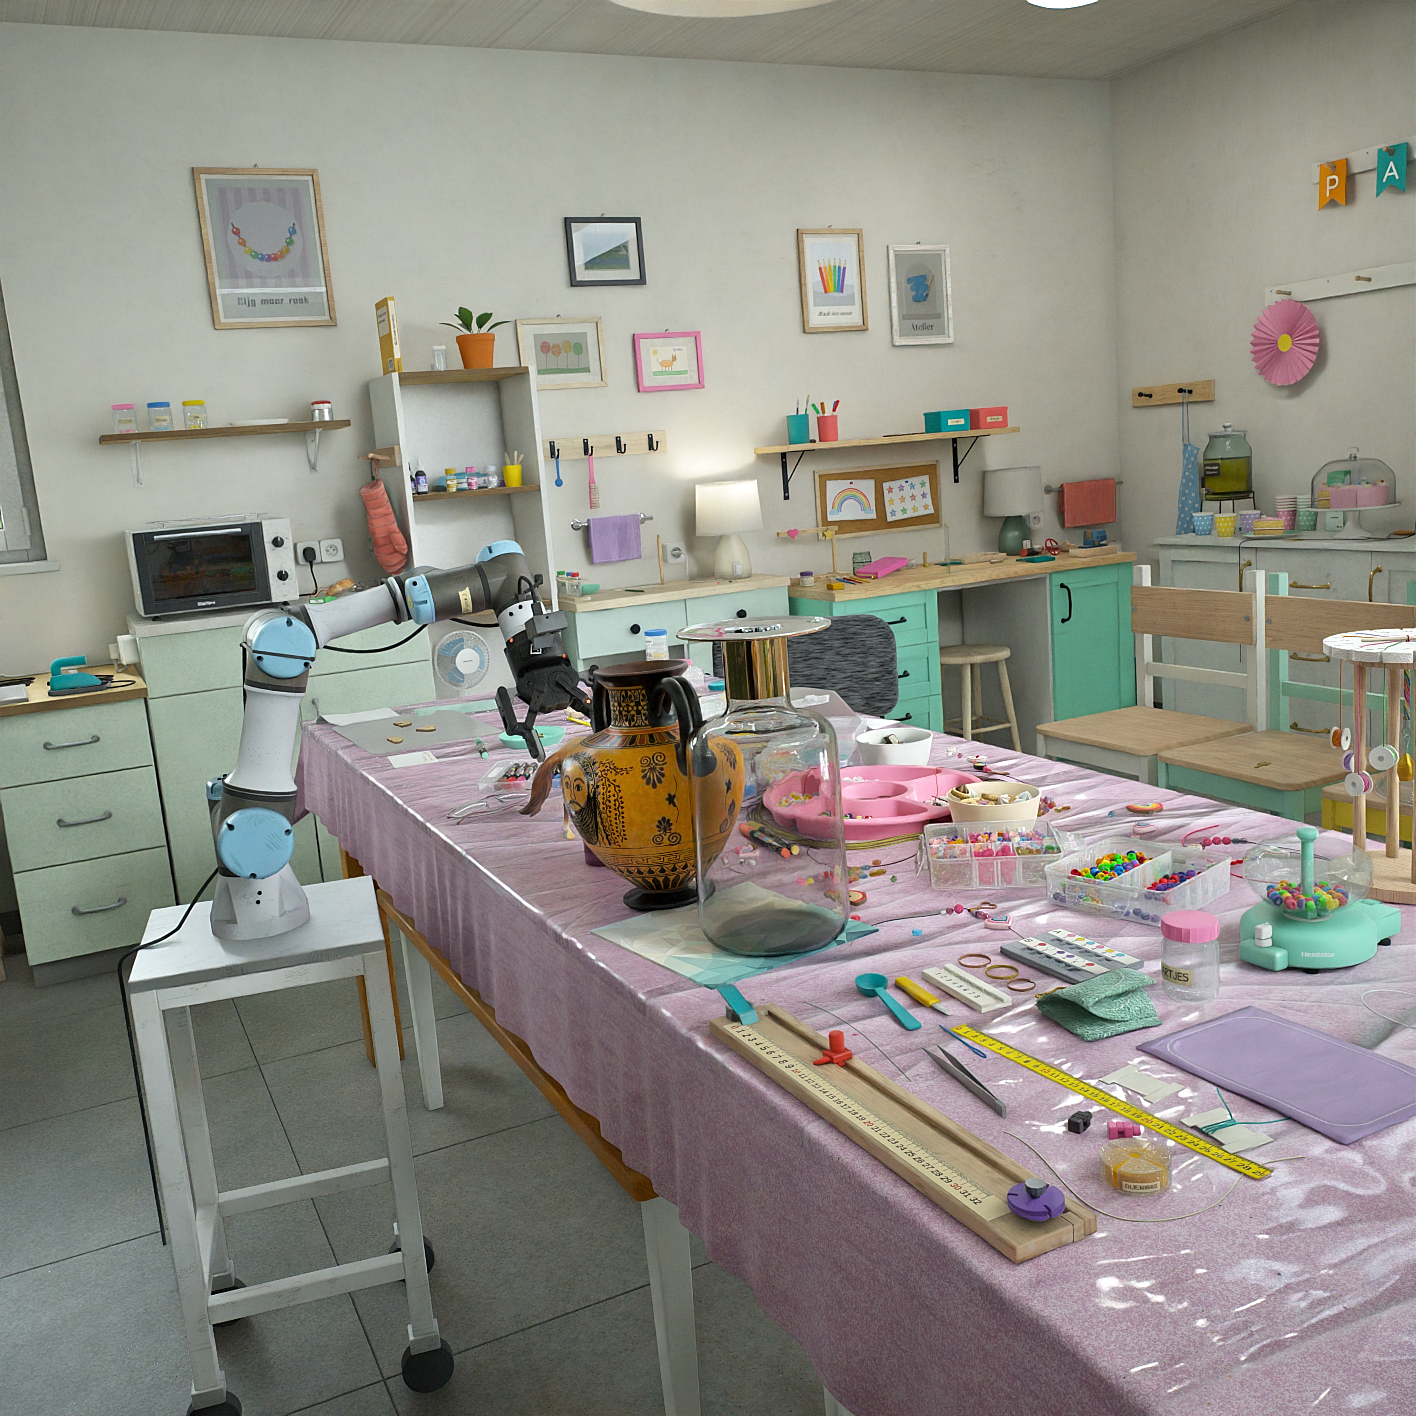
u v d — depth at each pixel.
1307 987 1.147
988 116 5.163
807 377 4.966
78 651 4.021
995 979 1.217
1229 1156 0.895
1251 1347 0.713
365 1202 2.375
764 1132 1.046
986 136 5.170
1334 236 4.591
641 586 4.700
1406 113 4.295
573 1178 2.399
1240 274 4.961
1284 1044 1.043
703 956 1.323
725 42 4.463
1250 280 4.926
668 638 4.496
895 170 5.017
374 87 4.184
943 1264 0.834
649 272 4.649
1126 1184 0.859
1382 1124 0.916
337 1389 1.891
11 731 3.409
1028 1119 0.966
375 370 4.292
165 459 4.058
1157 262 5.307
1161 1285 0.770
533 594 1.678
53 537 3.954
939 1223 0.848
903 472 5.187
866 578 4.866
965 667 4.868
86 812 3.508
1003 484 5.191
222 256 4.047
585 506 4.655
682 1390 1.609
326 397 4.237
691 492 4.821
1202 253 5.103
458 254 4.359
